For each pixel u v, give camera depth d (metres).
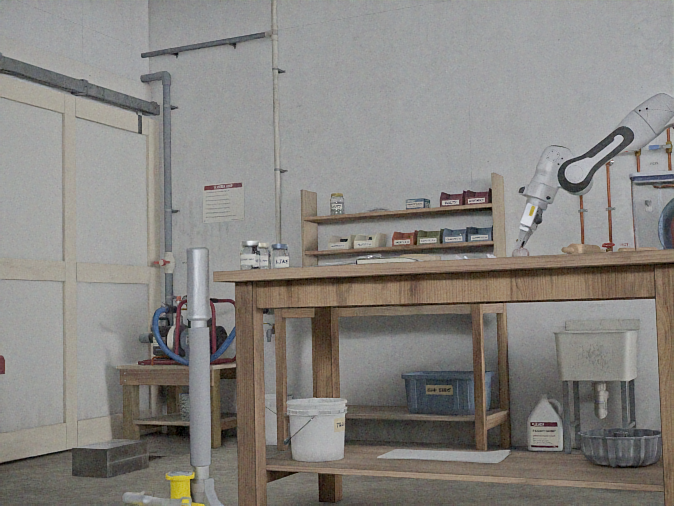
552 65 5.024
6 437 4.786
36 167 5.104
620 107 4.863
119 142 5.751
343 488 3.891
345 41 5.558
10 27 5.067
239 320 3.136
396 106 5.399
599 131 4.902
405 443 5.205
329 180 5.559
